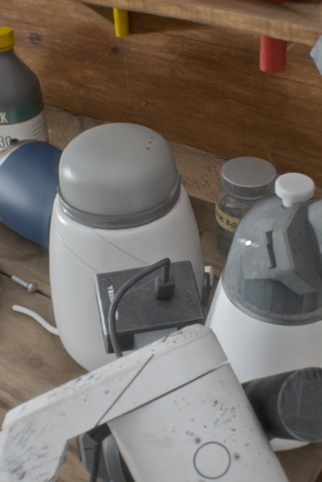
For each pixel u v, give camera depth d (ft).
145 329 1.320
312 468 1.797
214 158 3.077
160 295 1.341
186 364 0.894
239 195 2.365
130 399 0.870
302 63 2.319
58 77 3.127
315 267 1.242
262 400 0.980
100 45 2.851
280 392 0.897
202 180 3.201
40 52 3.102
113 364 0.894
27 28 3.060
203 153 3.081
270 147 2.623
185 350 0.902
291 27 1.661
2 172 2.516
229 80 2.556
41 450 0.839
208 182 3.185
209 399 0.887
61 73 3.099
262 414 0.977
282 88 2.432
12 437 0.840
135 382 0.877
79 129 3.499
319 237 1.216
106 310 1.335
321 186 2.578
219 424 0.878
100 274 1.381
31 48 3.123
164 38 2.625
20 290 2.471
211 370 0.955
